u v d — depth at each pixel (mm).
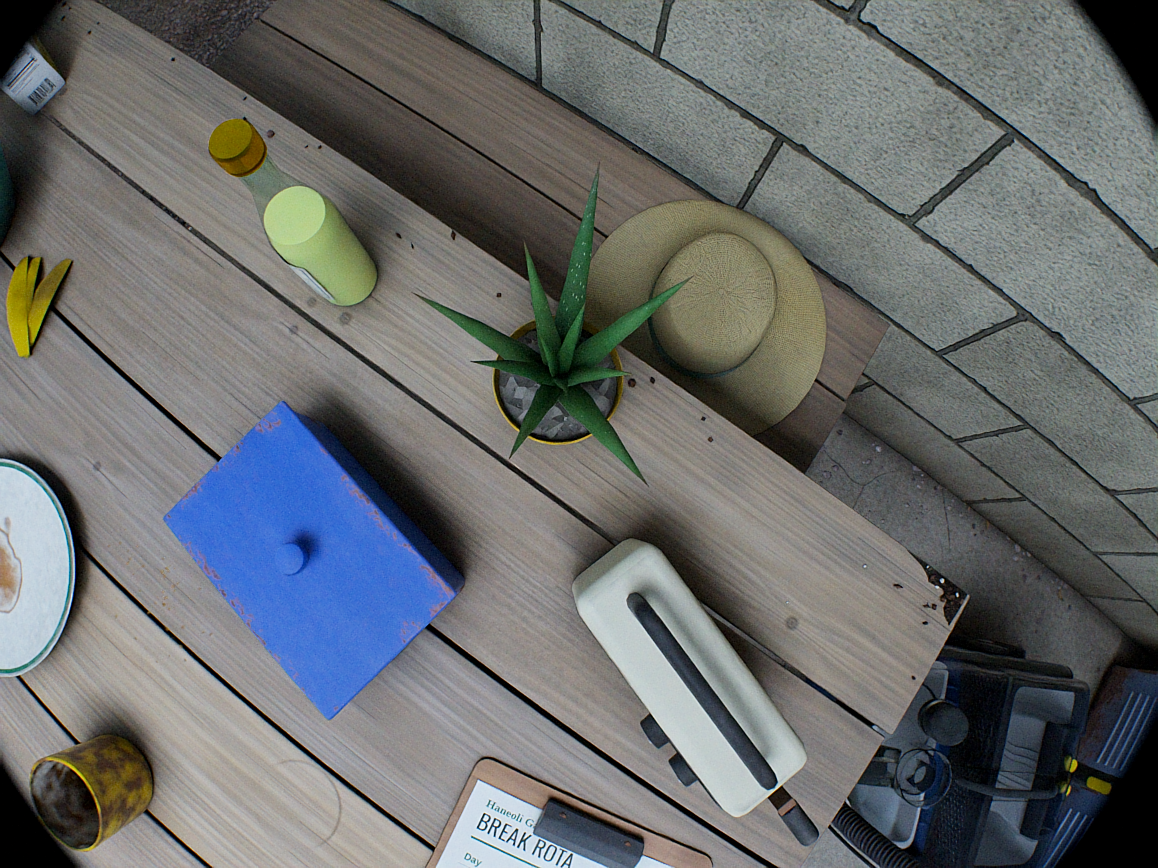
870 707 480
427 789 463
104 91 564
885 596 496
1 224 514
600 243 863
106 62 571
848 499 1250
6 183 507
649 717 432
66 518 473
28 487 481
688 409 519
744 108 719
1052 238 575
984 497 1168
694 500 506
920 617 493
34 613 469
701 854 455
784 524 504
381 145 883
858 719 479
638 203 876
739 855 458
